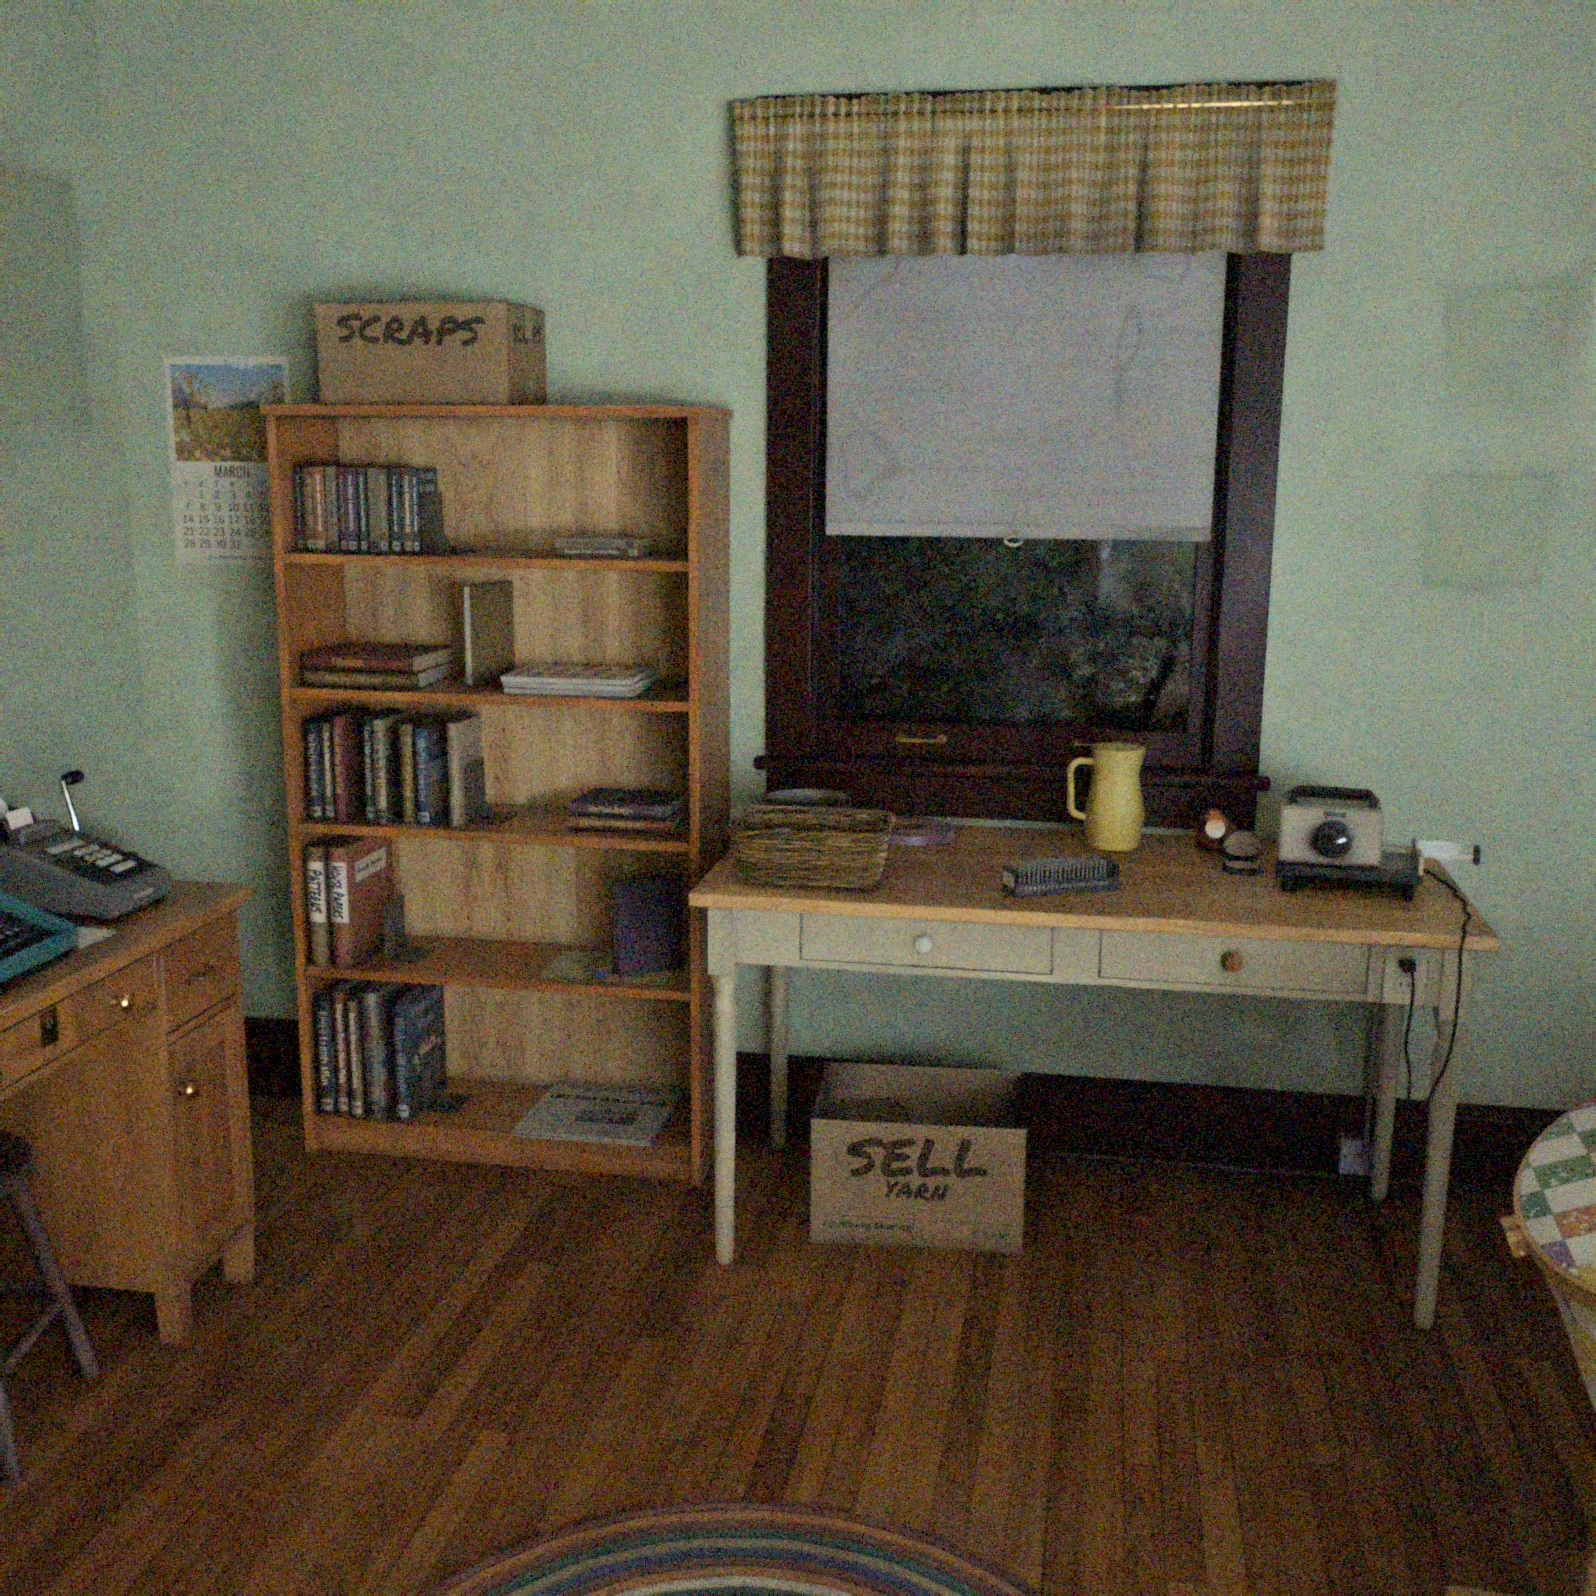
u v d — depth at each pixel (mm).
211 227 3755
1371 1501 2581
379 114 3639
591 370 3667
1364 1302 3181
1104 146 3332
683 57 3505
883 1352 2993
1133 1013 3734
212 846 4055
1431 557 3437
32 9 3495
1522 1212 1885
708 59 3497
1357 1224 3499
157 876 2956
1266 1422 2788
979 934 3077
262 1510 2538
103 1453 2677
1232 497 3462
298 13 3628
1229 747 3562
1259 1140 3721
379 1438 2723
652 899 3658
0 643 3484
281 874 4037
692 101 3519
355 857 3716
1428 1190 3031
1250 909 3036
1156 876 3262
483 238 3652
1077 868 3138
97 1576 2388
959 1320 3104
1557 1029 3578
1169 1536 2495
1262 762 3578
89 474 3761
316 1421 2769
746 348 3599
